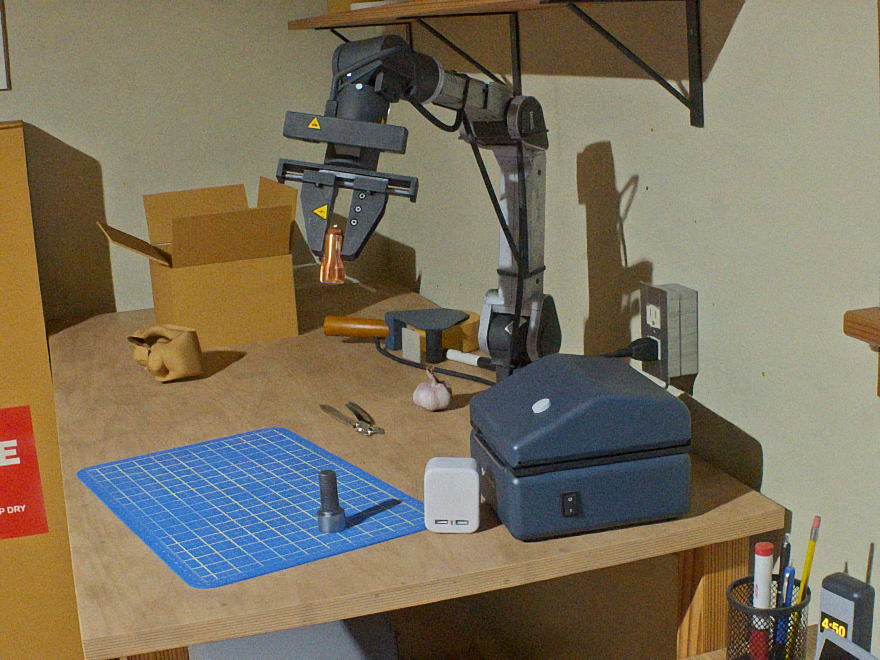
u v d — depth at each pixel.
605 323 1.757
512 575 1.242
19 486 2.425
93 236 2.581
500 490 1.308
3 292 2.340
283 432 1.700
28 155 2.504
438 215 2.422
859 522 1.221
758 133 1.312
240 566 1.265
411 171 2.555
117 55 2.517
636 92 1.570
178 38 2.549
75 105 2.512
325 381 1.953
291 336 2.261
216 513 1.415
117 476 1.556
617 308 1.713
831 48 1.162
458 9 1.580
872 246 1.148
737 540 1.356
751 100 1.315
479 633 2.516
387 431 1.687
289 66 2.634
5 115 2.471
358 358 2.081
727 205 1.397
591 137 1.718
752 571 1.441
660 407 1.276
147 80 2.548
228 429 1.736
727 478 1.431
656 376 1.522
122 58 2.522
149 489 1.504
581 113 1.738
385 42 1.322
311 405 1.828
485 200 2.159
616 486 1.285
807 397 1.289
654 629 1.720
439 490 1.309
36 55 2.465
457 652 2.393
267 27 2.602
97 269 2.598
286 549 1.303
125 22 2.508
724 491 1.391
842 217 1.188
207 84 2.588
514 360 1.620
